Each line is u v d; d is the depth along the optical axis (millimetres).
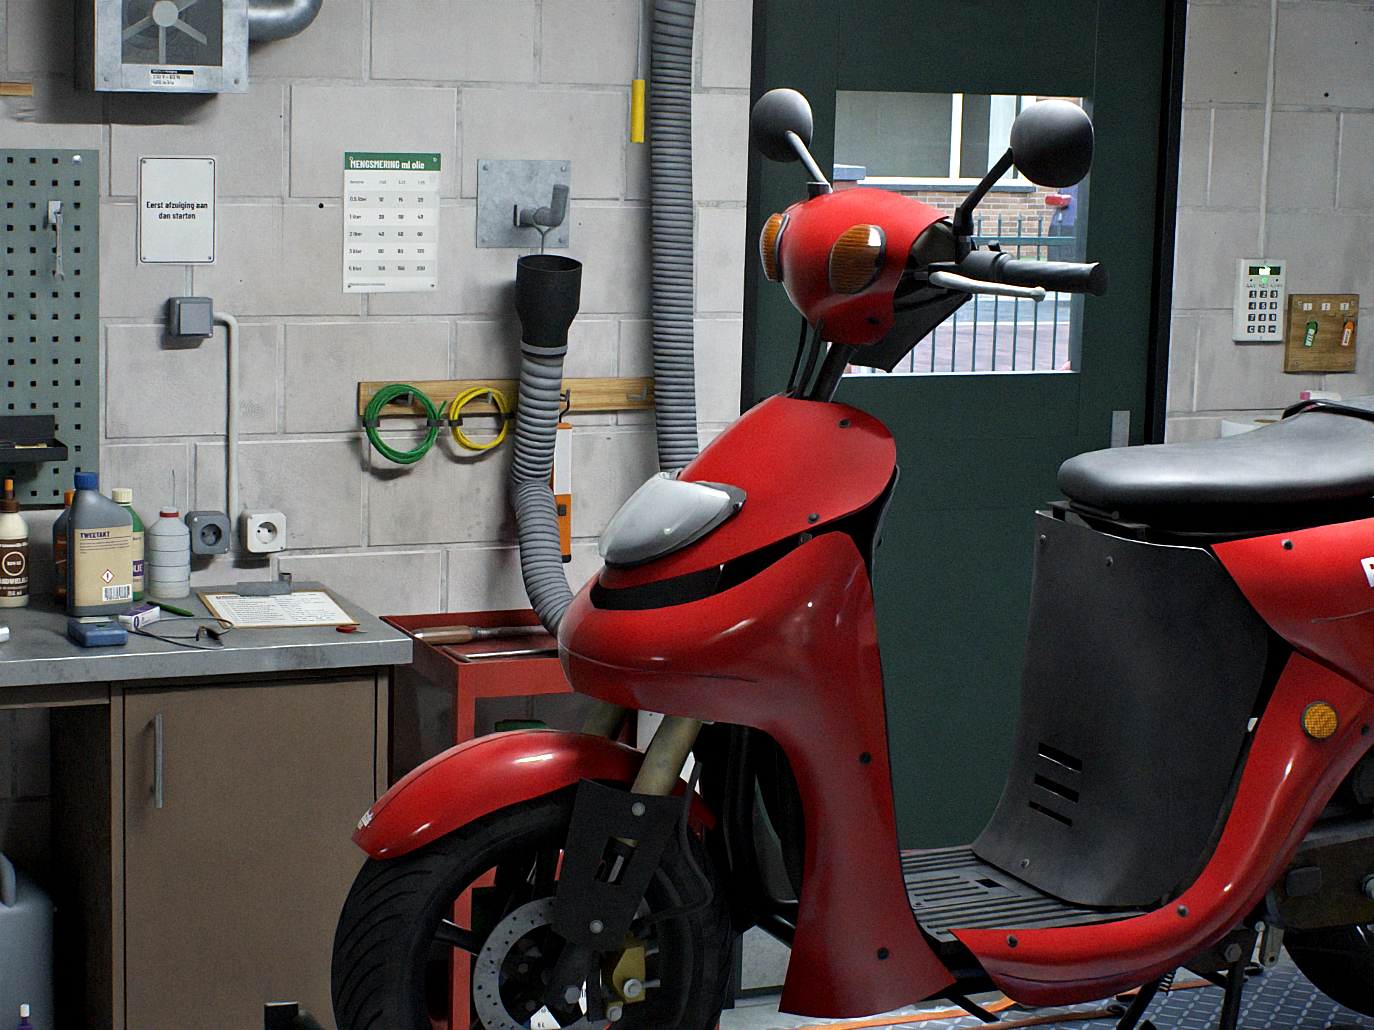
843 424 3235
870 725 3193
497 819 3193
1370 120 5895
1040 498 5745
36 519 4905
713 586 3566
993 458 5687
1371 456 3523
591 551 5334
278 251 5006
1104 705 3462
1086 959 3376
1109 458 3522
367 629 4697
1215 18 5706
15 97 4782
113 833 4507
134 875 4531
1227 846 3443
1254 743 3451
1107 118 5675
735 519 3213
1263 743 3449
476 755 3211
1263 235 5813
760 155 5355
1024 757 3637
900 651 5668
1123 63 5670
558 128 5181
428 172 5091
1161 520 3711
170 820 4542
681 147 5136
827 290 3263
